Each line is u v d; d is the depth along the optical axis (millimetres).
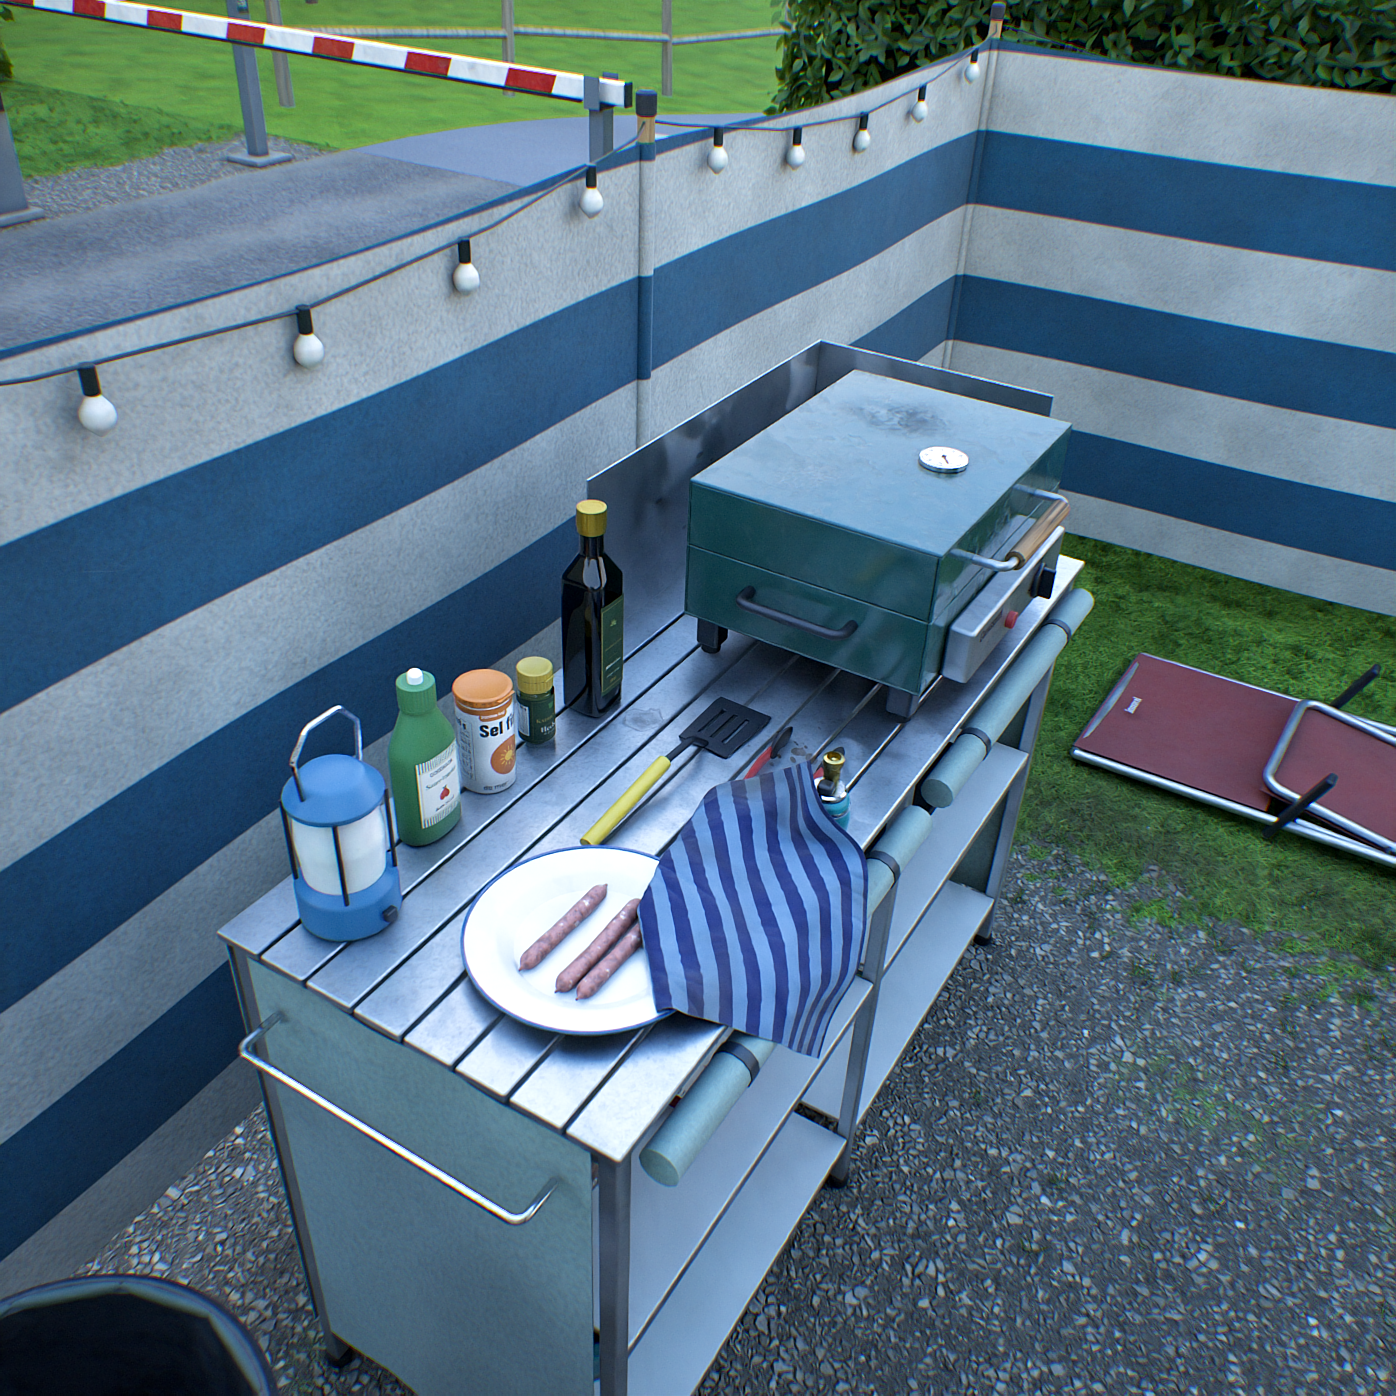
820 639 1570
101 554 1346
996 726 1646
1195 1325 1806
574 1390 1337
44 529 1279
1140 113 2890
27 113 7752
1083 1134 2059
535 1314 1303
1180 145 2882
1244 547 3266
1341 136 2744
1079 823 2695
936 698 1636
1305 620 3424
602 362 2017
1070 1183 1985
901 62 3637
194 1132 1768
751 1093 1551
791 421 1716
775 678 1671
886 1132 2047
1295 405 3040
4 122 5734
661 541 1777
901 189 2781
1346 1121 2101
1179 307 3053
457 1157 1225
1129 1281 1856
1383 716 3068
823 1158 1864
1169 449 3237
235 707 1591
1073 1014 2265
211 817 1617
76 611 1344
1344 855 2646
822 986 1288
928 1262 1867
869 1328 1782
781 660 1694
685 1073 1140
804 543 1515
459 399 1735
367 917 1239
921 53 3615
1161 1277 1863
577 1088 1122
